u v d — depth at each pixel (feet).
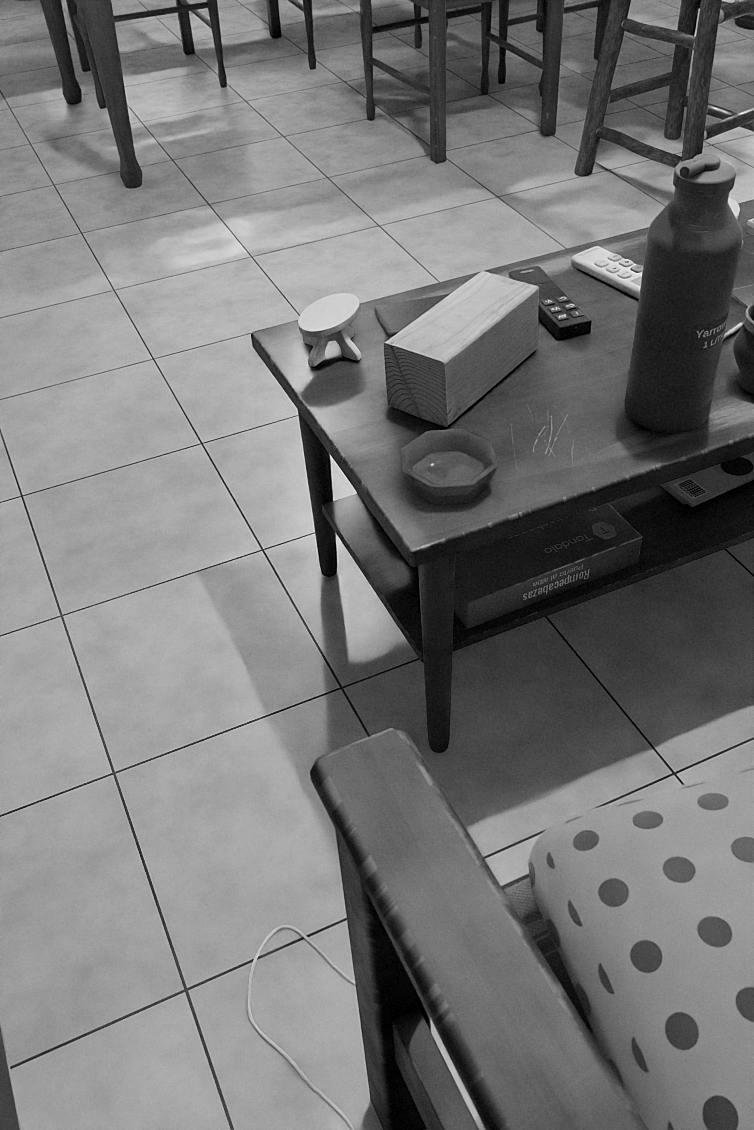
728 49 11.294
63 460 6.358
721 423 4.045
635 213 8.498
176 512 5.955
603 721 4.751
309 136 9.967
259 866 4.280
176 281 7.962
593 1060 1.884
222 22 12.727
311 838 4.366
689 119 7.978
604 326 4.599
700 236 3.495
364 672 5.022
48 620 5.363
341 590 5.439
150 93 11.004
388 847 2.219
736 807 2.440
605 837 2.426
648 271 3.672
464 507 3.739
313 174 9.316
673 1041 2.069
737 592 5.315
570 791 4.485
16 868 4.318
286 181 9.229
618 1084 1.874
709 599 5.287
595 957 2.253
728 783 2.538
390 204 8.803
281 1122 3.562
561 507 3.767
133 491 6.111
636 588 5.364
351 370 4.422
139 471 6.248
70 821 4.474
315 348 4.431
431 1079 2.758
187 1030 3.803
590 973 2.248
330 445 4.072
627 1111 1.825
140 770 4.654
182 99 10.835
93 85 11.256
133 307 7.697
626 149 9.446
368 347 4.550
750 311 4.071
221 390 6.849
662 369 3.829
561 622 5.211
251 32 12.392
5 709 4.942
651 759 4.589
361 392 4.298
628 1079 2.103
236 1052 3.738
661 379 3.857
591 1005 2.227
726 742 4.640
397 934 2.097
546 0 9.868
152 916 4.137
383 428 4.108
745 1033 2.046
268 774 4.611
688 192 3.450
